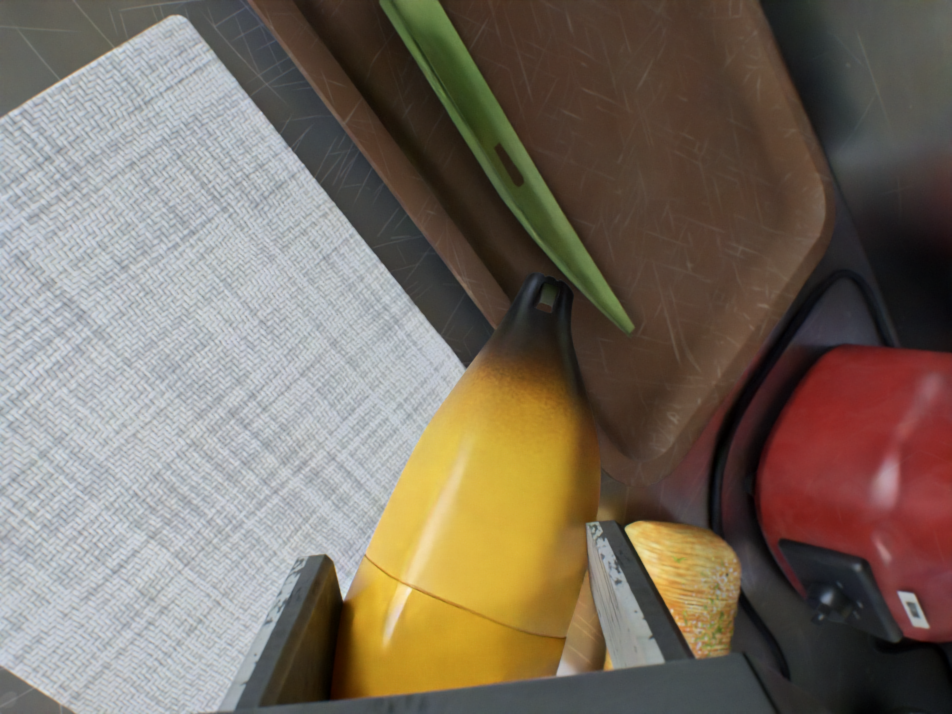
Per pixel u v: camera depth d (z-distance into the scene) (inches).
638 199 13.80
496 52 11.68
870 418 14.77
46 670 8.33
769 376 16.94
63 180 8.24
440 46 11.00
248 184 9.53
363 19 10.27
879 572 13.99
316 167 10.12
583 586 13.61
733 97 15.44
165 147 8.89
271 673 4.11
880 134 16.45
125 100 8.59
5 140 7.87
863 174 17.60
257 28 9.53
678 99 14.37
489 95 11.51
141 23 8.68
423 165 10.75
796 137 16.10
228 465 9.54
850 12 14.82
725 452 15.67
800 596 18.30
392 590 5.19
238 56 9.40
